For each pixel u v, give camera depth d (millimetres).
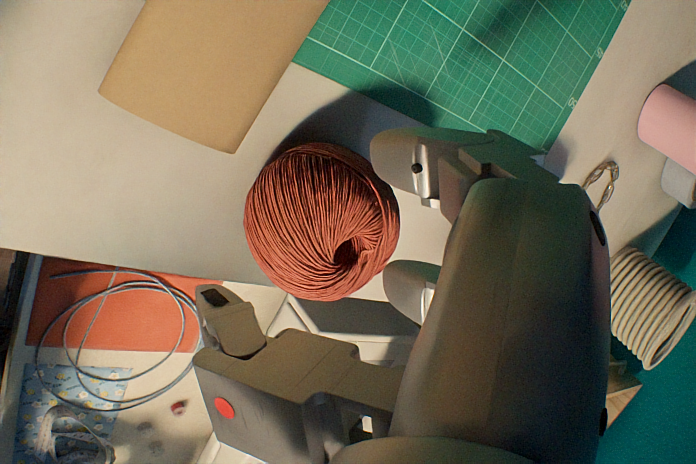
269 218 274
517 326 93
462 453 72
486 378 89
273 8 236
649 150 568
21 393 524
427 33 314
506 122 397
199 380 131
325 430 121
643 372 786
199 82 237
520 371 88
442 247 444
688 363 731
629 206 613
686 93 554
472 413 85
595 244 108
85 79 230
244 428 129
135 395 619
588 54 407
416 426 88
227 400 128
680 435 713
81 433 595
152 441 681
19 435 551
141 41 217
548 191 123
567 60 397
